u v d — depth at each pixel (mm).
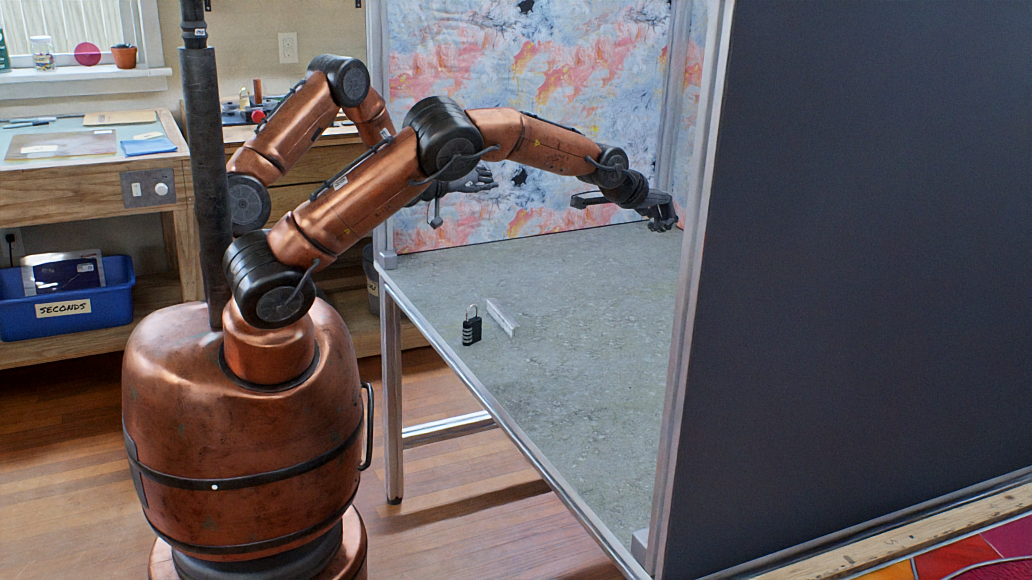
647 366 1810
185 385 1343
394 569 2315
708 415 1130
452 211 2339
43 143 2808
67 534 2404
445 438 2544
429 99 1256
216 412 1350
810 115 1014
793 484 1259
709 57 968
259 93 2882
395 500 2552
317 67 1680
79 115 3116
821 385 1203
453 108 1248
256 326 1275
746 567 1296
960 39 1070
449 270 2239
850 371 1219
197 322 1473
